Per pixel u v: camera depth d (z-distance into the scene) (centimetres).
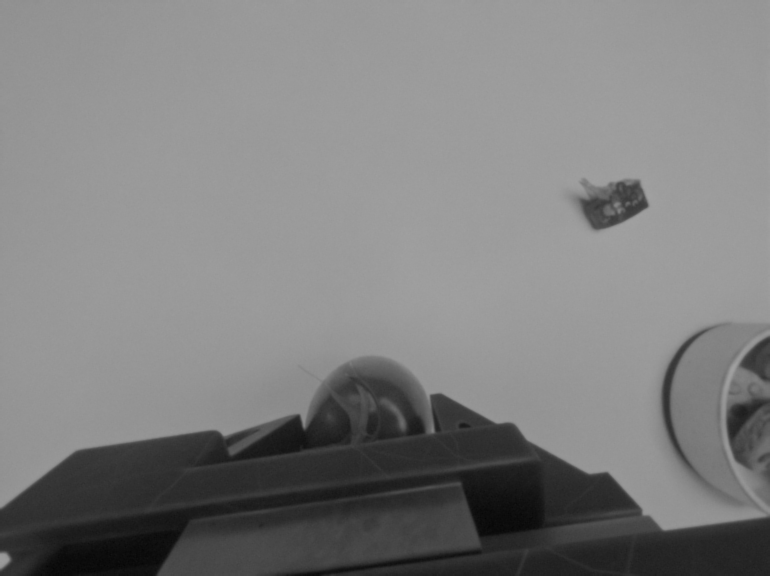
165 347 27.2
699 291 33.3
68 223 27.4
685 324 32.7
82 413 26.1
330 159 30.4
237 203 29.1
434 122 31.9
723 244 34.1
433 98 32.2
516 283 31.2
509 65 33.5
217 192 29.0
